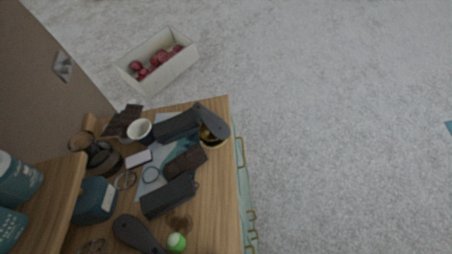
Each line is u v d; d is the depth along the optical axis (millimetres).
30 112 1088
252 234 1668
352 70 2667
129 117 1377
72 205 850
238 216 1178
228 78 2621
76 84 1340
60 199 843
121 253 1126
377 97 2512
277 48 2810
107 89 2566
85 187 1123
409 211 2032
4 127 1000
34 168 856
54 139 1172
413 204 2056
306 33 2916
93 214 1117
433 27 2957
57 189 856
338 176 2152
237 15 3054
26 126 1067
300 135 2323
